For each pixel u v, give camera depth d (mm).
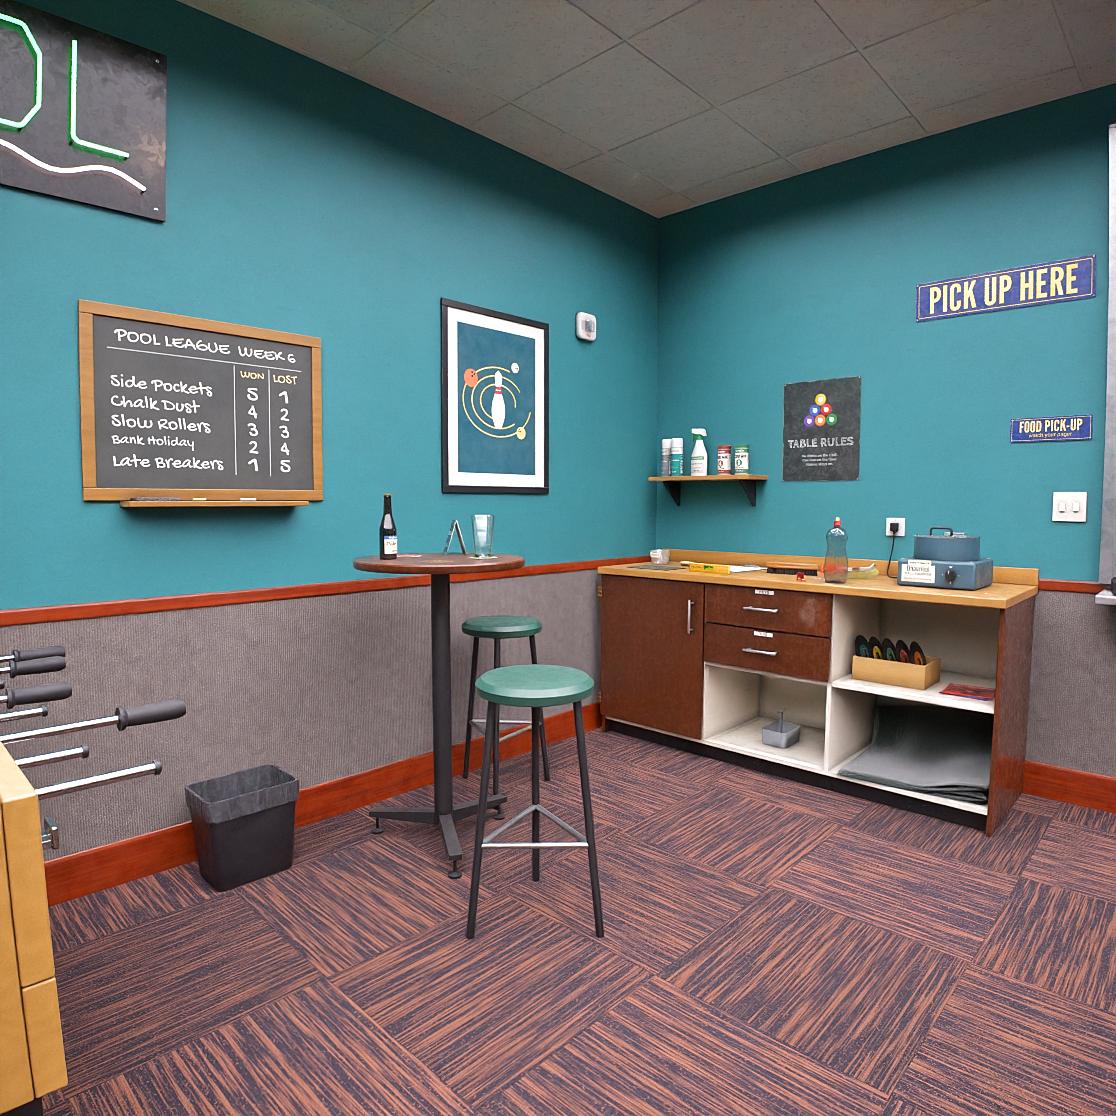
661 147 3330
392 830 2723
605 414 3926
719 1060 1565
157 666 2349
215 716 2496
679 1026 1676
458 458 3208
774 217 3688
